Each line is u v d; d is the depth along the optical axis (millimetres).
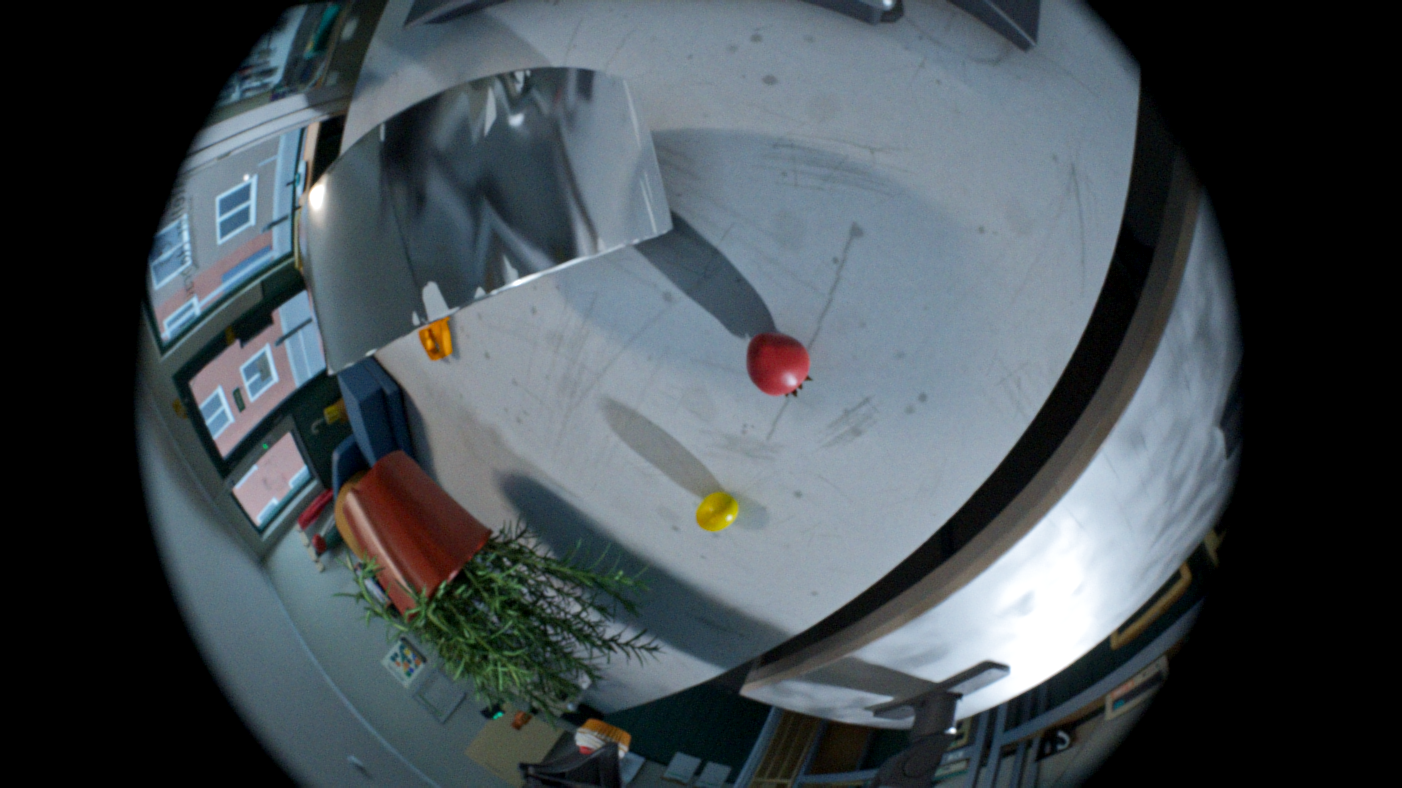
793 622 255
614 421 221
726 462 204
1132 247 253
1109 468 110
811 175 126
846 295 143
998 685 237
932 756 176
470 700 1793
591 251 78
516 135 60
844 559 206
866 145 111
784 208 136
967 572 201
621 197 83
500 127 57
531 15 113
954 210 108
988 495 1058
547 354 217
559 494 280
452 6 77
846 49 90
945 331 131
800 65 102
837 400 165
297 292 1533
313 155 886
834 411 168
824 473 184
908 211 117
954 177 101
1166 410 67
